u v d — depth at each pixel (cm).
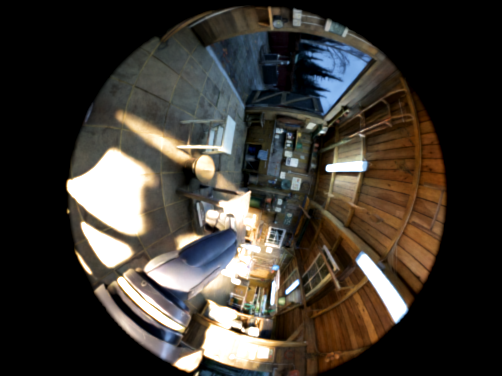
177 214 89.0
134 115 23.4
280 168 301.7
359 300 45.4
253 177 289.0
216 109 105.7
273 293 300.6
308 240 293.1
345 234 107.2
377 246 59.8
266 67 186.7
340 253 128.3
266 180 323.7
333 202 190.3
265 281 473.6
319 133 212.0
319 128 184.9
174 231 84.8
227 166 191.4
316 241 236.2
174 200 83.1
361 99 59.1
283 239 367.0
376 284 28.2
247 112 198.8
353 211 119.6
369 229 80.7
